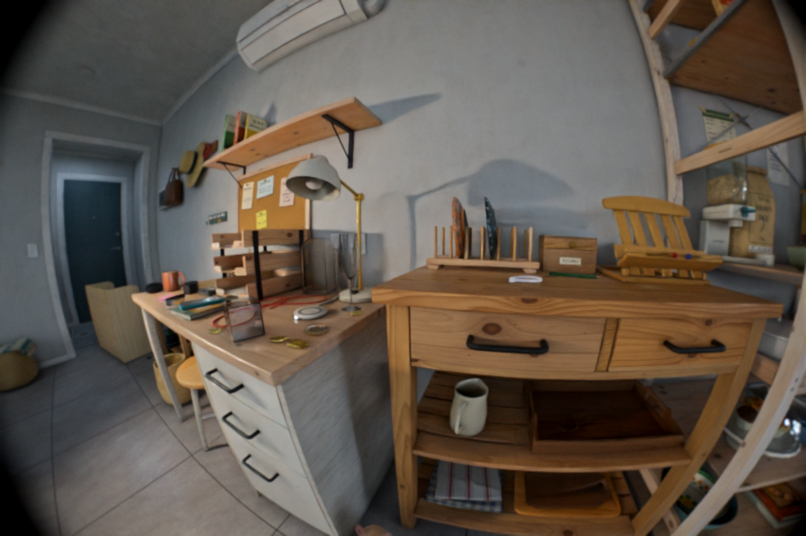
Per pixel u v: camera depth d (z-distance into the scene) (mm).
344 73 853
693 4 263
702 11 265
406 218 865
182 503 431
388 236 897
